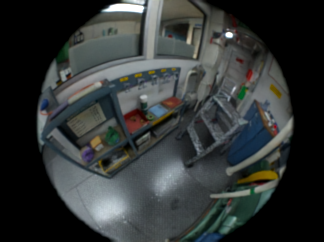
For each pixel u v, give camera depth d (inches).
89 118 18.23
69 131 13.75
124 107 27.10
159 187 31.42
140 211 22.13
